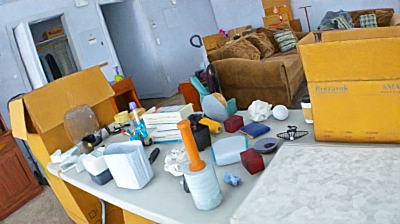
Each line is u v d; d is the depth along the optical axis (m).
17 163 2.433
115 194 0.899
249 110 1.159
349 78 0.687
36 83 2.882
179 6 5.320
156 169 0.998
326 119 0.792
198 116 1.031
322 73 0.730
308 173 0.657
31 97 1.369
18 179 2.426
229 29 6.313
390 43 0.546
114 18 5.068
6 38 2.634
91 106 1.635
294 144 0.816
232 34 6.041
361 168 0.593
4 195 2.264
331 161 0.668
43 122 1.381
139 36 4.886
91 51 3.703
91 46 3.699
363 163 0.607
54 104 1.462
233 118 1.127
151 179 0.937
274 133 0.998
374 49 0.585
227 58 3.166
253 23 5.878
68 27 3.359
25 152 2.886
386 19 3.669
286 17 4.755
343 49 0.642
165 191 0.840
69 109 1.523
